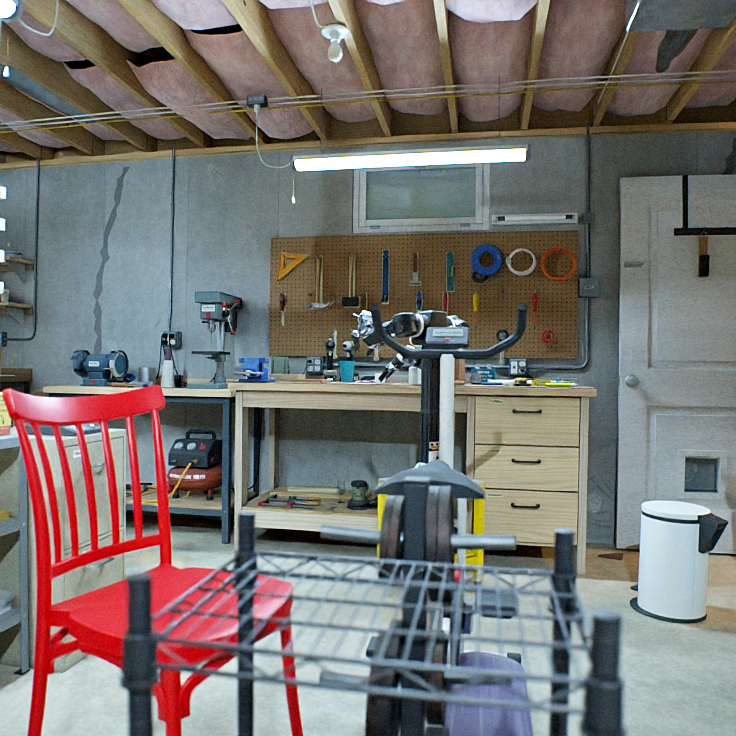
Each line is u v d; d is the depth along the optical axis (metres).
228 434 3.450
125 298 4.113
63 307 4.202
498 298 3.636
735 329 3.282
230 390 3.421
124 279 4.115
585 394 2.938
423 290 3.719
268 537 3.607
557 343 3.574
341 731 1.656
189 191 4.028
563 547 0.818
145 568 2.999
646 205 3.366
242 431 3.304
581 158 3.571
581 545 2.974
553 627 0.826
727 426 3.290
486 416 3.060
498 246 3.636
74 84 3.350
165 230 4.059
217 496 3.762
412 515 1.047
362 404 3.176
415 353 1.925
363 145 3.873
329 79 3.226
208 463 3.605
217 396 3.435
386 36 2.835
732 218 3.284
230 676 0.596
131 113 3.632
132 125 3.930
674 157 3.474
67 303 4.196
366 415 3.807
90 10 2.625
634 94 3.239
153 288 4.074
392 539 1.001
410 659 1.047
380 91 3.182
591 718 0.530
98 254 4.152
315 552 3.324
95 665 1.996
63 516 1.943
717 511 3.296
